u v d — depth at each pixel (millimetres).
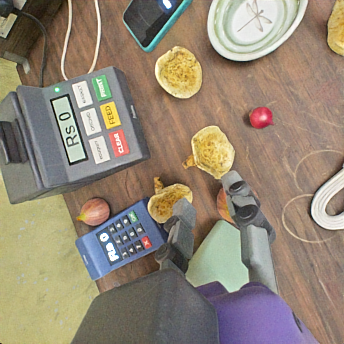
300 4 169
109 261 308
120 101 262
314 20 182
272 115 207
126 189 318
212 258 164
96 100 262
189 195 258
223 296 52
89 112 259
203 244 182
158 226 272
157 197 231
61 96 261
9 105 251
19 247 314
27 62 409
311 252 204
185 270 109
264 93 208
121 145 256
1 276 282
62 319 322
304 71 190
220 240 196
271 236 88
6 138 235
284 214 212
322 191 187
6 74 419
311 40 184
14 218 325
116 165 258
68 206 400
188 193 257
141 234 276
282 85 200
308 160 196
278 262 221
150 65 271
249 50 200
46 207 374
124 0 279
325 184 188
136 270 328
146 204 277
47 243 350
